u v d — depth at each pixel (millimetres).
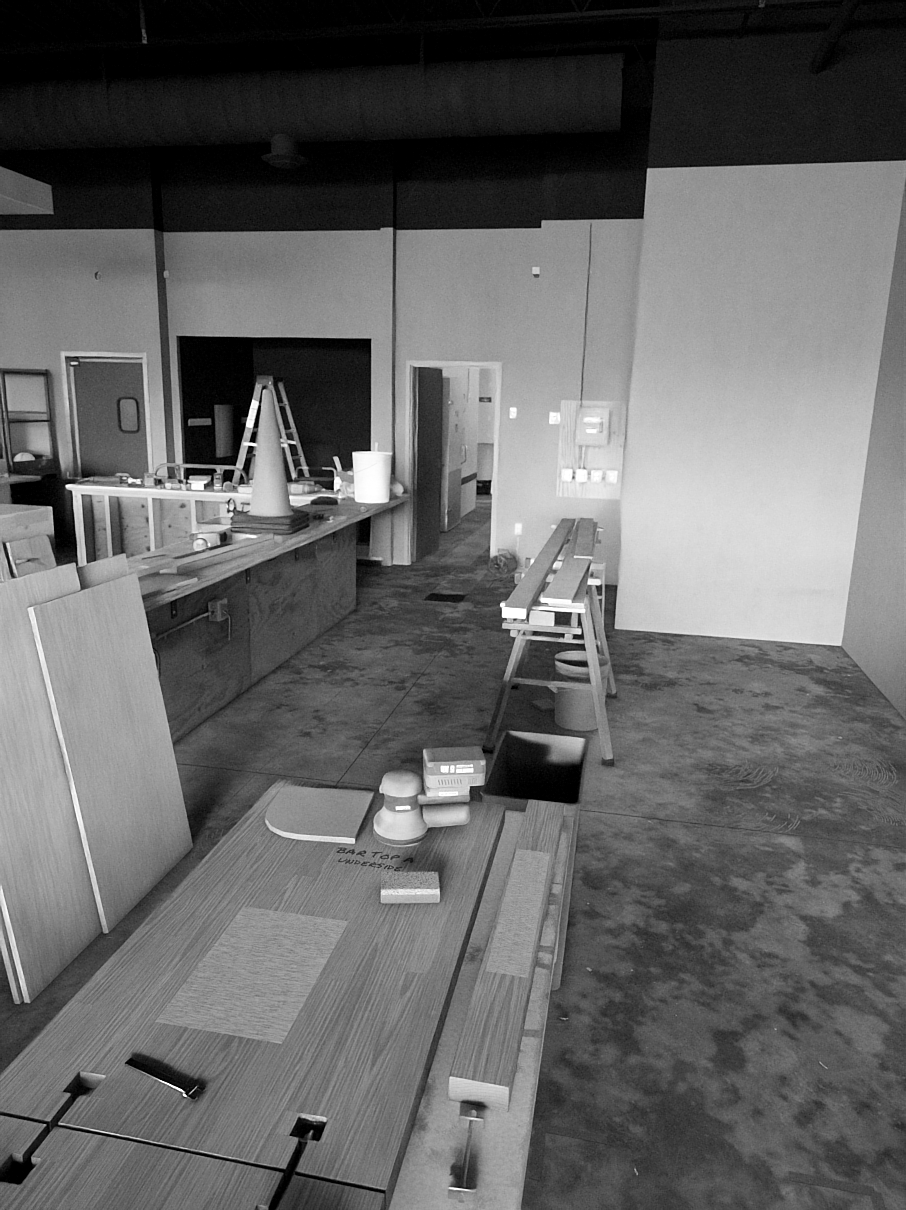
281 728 4518
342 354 10611
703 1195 1919
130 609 3043
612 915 2945
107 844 2810
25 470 8866
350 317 8596
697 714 4881
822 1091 2218
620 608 6648
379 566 8822
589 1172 1967
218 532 4565
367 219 8354
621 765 4165
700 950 2771
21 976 2443
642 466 6380
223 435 10053
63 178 8690
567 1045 2348
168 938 1454
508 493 8667
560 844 1879
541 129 5906
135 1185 1004
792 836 3522
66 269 8897
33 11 6645
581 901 3023
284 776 3950
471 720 4697
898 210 5693
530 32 6698
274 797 1970
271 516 4673
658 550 6492
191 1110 1109
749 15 5316
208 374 9743
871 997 2575
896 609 5181
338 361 10641
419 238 8295
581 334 7857
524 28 6718
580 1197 1905
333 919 1516
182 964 1389
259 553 4291
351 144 8231
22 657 2531
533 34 6783
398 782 1767
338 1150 1056
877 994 2589
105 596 2910
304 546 5821
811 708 5029
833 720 4845
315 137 6221
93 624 2835
